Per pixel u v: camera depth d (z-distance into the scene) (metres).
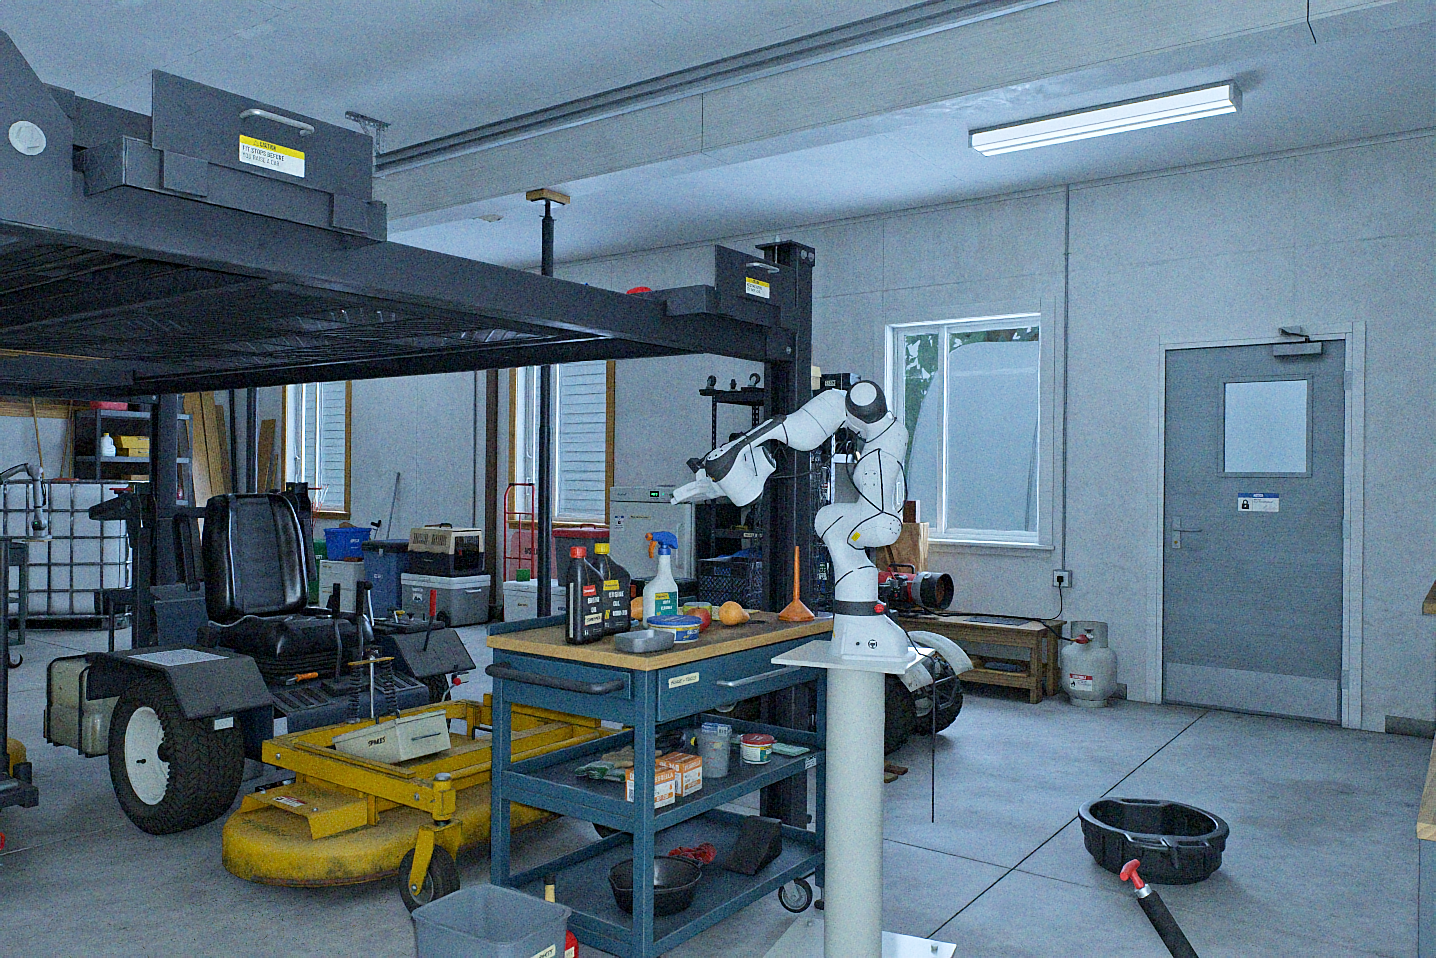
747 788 2.761
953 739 5.126
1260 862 3.508
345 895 3.155
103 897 3.122
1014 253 6.521
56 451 10.415
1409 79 4.638
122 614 8.459
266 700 3.633
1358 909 3.129
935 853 3.561
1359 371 5.424
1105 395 6.191
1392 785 4.420
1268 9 3.449
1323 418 5.534
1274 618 5.664
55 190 1.649
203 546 4.120
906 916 3.045
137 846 3.550
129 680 3.933
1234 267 5.787
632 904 2.602
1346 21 3.380
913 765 4.653
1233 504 5.786
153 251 1.792
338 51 4.451
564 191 5.497
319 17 4.121
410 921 2.977
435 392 9.775
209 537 4.107
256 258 1.926
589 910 2.641
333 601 3.841
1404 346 5.322
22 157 1.611
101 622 8.789
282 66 4.622
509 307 2.425
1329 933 2.960
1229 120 5.187
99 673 3.843
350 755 3.230
